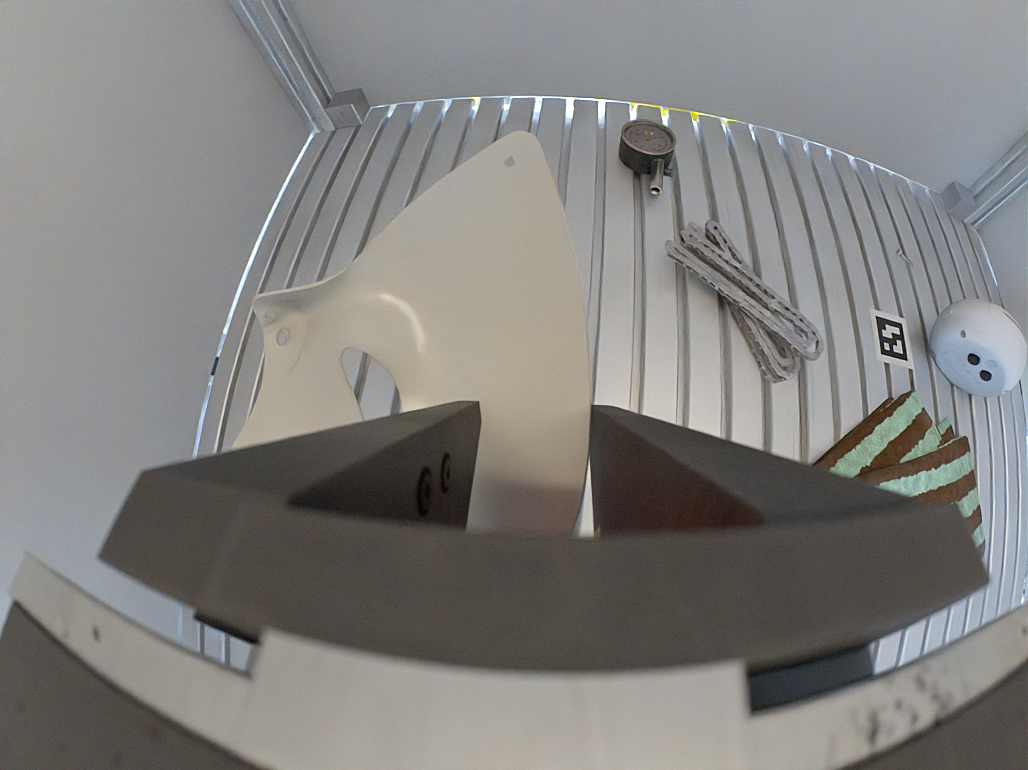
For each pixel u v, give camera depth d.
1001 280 0.270
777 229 0.332
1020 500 0.216
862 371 0.283
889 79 0.221
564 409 0.118
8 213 0.102
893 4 0.145
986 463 0.236
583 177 0.349
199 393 0.322
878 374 0.276
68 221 0.153
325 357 0.135
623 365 0.300
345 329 0.130
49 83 0.093
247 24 0.238
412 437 0.055
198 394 0.320
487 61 0.344
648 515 0.052
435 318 0.137
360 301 0.133
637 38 0.290
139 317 0.239
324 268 0.359
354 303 0.133
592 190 0.344
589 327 0.323
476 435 0.116
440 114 0.398
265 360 0.148
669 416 0.287
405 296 0.135
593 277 0.334
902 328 0.283
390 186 0.368
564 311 0.121
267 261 0.362
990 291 0.279
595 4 0.261
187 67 0.204
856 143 0.320
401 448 0.050
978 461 0.239
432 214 0.122
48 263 0.145
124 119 0.169
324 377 0.138
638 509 0.057
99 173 0.166
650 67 0.322
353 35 0.304
